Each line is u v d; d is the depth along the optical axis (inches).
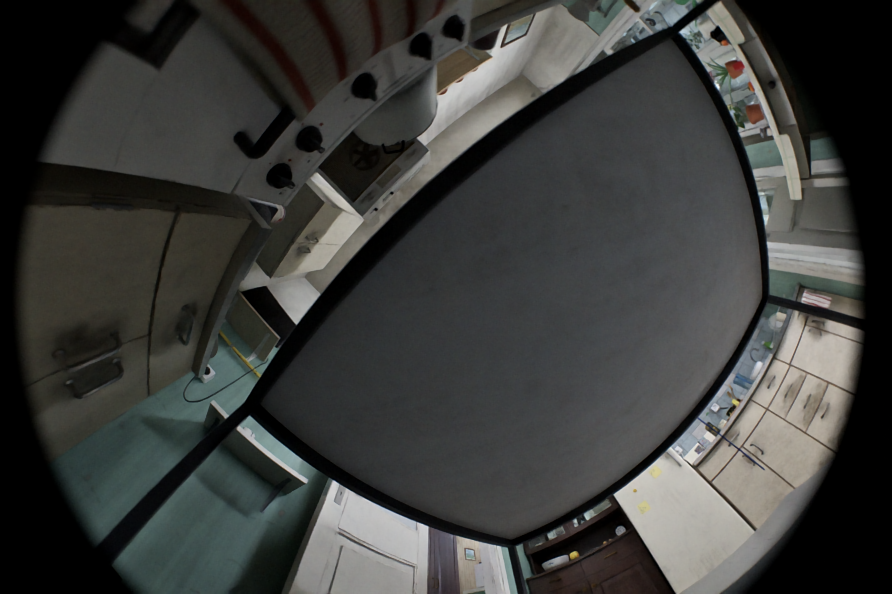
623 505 32.10
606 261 13.92
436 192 11.72
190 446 17.12
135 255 4.88
